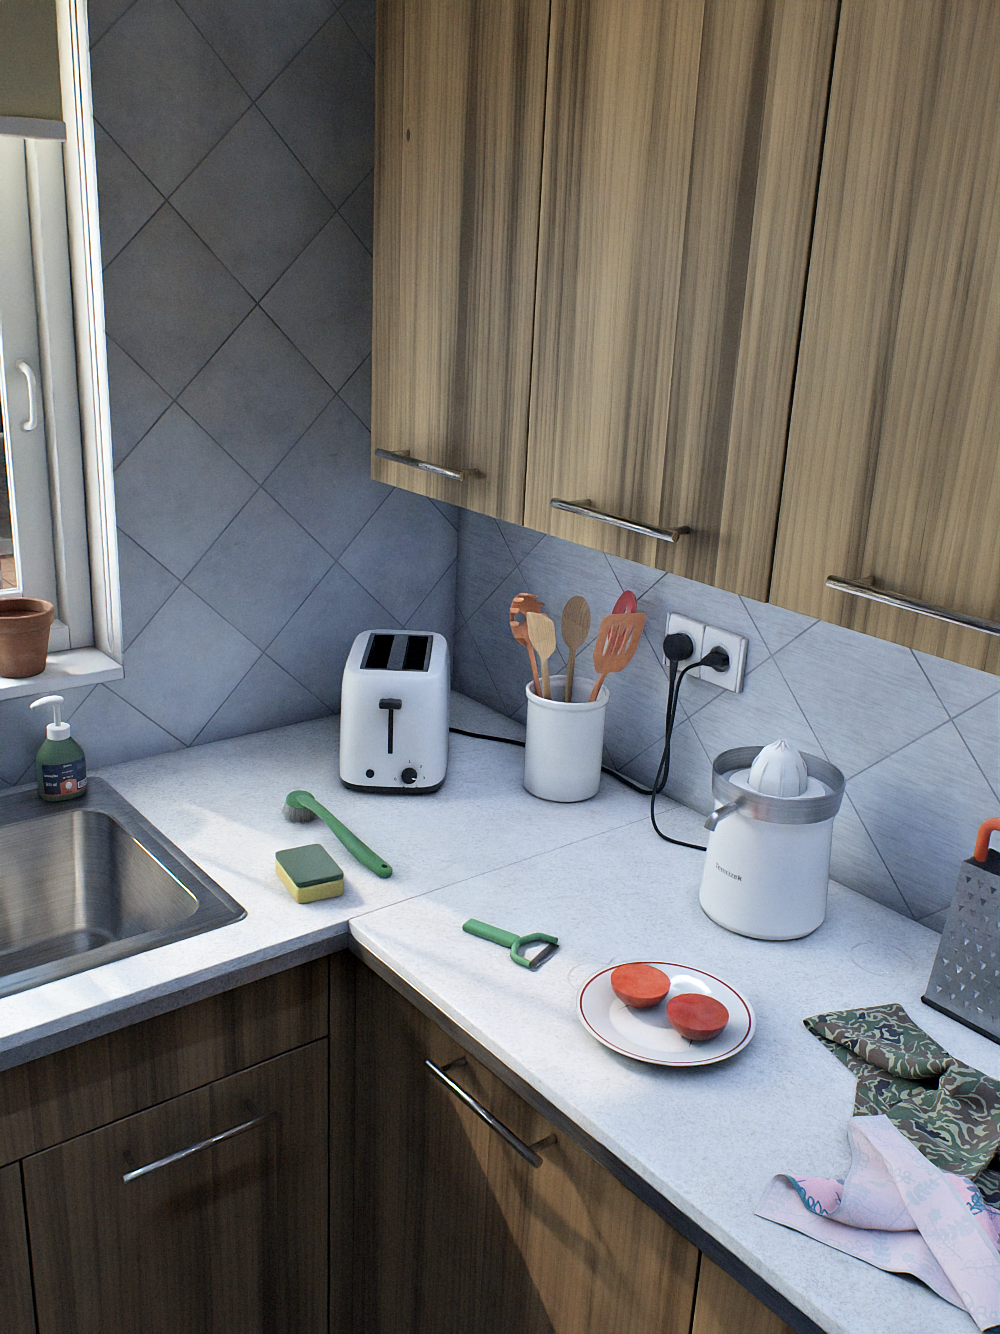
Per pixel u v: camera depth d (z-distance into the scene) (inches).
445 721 74.75
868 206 43.42
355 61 73.79
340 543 82.77
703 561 52.41
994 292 40.33
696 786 73.93
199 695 79.32
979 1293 39.60
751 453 49.39
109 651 77.04
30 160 69.24
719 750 71.94
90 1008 52.93
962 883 53.92
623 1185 48.56
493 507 63.21
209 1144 58.50
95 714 75.18
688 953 59.14
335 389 79.22
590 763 74.08
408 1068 60.72
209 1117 60.25
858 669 63.26
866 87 42.72
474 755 80.73
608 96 52.24
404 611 87.77
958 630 43.43
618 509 55.97
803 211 45.57
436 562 88.33
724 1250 42.62
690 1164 45.47
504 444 61.65
